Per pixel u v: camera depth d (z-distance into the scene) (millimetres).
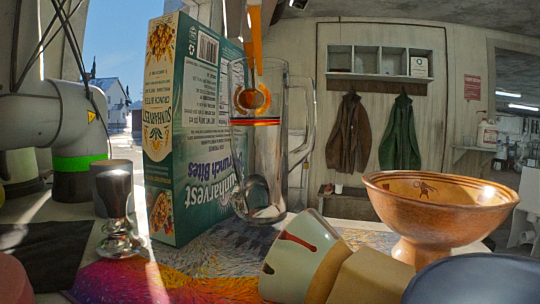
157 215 290
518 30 1574
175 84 261
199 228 330
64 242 254
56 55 669
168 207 281
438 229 189
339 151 2346
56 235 267
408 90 2122
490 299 90
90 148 425
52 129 324
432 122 2097
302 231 178
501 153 6263
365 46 2018
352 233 356
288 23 2425
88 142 420
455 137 2035
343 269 150
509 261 120
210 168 351
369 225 392
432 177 331
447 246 201
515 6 1244
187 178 299
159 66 264
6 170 327
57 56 674
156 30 262
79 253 238
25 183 398
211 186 356
